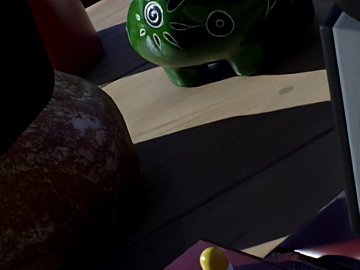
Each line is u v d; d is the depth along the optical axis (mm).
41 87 173
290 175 315
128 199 327
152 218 329
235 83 405
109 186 318
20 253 307
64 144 313
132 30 406
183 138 378
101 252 323
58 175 308
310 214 288
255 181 321
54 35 492
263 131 353
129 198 327
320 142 326
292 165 320
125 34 539
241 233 295
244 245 289
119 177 323
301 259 205
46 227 306
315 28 423
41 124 314
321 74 376
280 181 314
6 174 304
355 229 131
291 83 381
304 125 343
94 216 313
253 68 401
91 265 319
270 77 395
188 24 380
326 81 368
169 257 301
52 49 492
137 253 312
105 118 330
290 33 430
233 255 192
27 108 170
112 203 319
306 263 203
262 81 395
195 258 197
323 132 334
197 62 396
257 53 398
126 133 354
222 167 341
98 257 321
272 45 399
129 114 426
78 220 310
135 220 333
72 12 503
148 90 443
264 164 330
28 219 304
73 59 500
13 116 167
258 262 186
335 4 113
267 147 340
